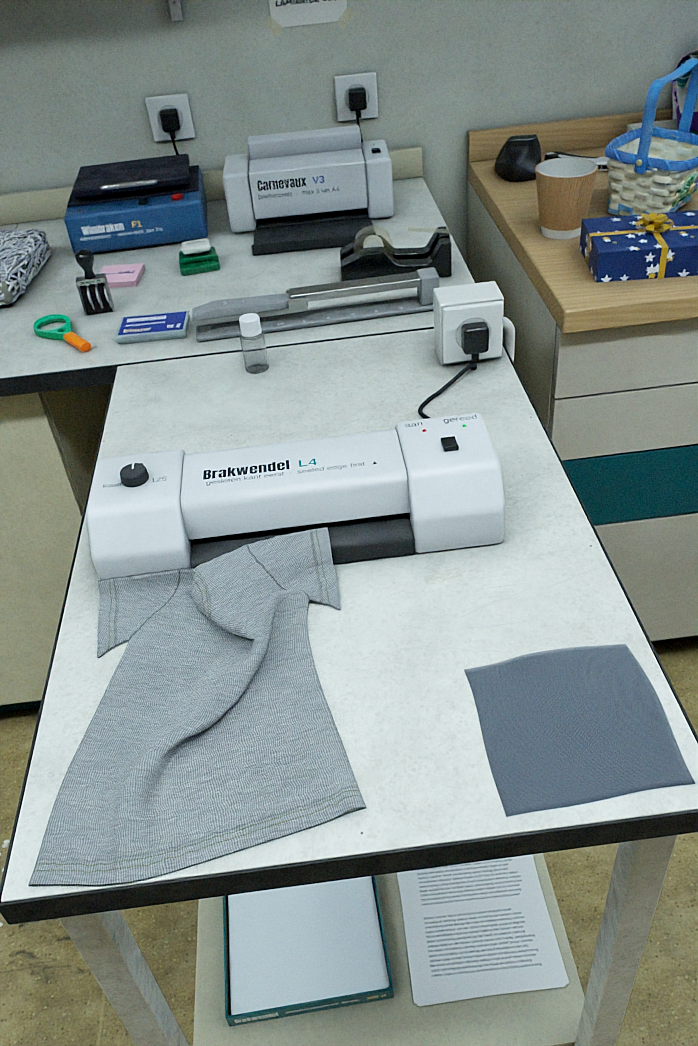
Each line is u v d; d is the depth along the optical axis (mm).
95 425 1741
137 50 1694
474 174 1832
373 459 946
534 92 1813
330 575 931
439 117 1826
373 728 781
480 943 1256
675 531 1659
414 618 881
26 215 1852
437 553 953
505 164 1742
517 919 1278
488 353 1245
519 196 1696
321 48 1723
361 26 1706
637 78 1816
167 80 1732
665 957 1456
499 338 1232
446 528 933
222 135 1807
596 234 1402
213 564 925
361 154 1669
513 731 766
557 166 1522
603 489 1576
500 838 691
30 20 1645
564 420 1472
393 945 1265
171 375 1303
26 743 1903
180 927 1561
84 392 1688
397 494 930
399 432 977
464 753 753
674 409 1480
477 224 1864
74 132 1776
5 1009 1476
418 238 1627
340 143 1696
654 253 1351
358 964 1228
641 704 777
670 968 1442
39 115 1749
